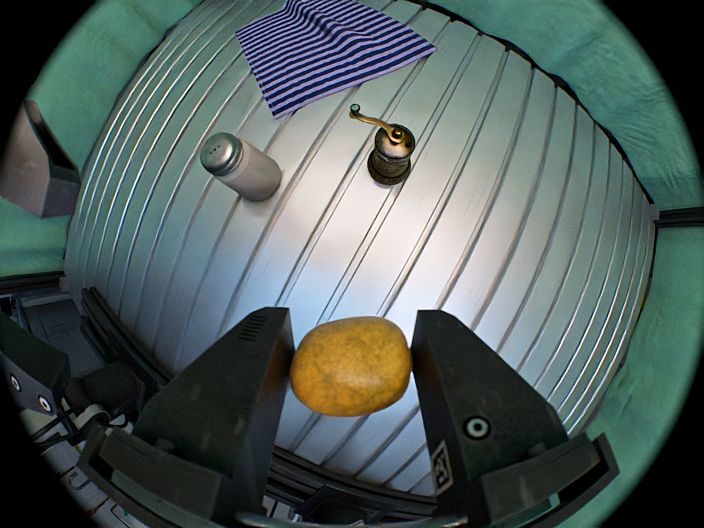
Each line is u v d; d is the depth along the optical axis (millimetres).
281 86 289
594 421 269
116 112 313
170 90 305
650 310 231
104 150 317
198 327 311
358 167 290
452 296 289
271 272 301
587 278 276
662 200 204
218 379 63
